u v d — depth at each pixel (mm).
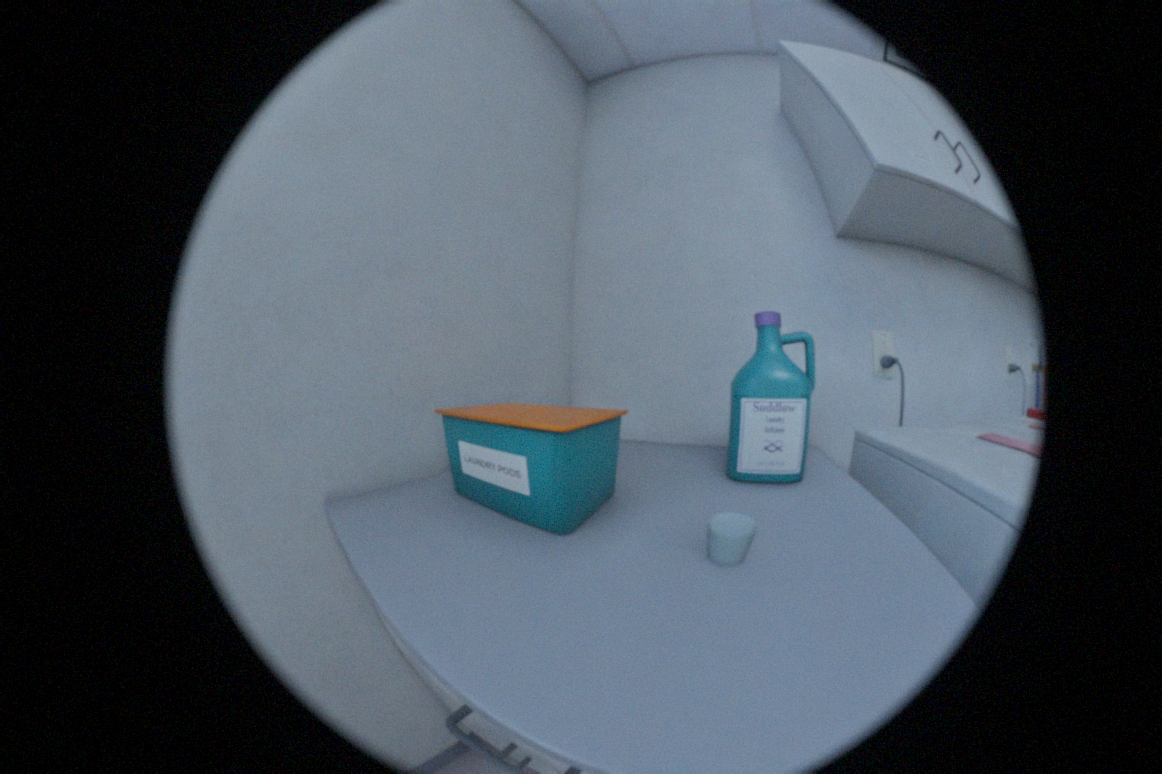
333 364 228
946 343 302
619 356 710
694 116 584
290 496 149
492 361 503
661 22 363
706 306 613
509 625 115
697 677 75
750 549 191
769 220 530
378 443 288
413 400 347
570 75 637
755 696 52
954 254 229
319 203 159
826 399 488
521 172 521
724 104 532
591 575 177
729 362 592
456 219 388
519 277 561
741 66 464
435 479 345
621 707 61
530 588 155
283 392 159
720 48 447
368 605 201
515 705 57
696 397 626
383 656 173
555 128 616
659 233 658
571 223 746
